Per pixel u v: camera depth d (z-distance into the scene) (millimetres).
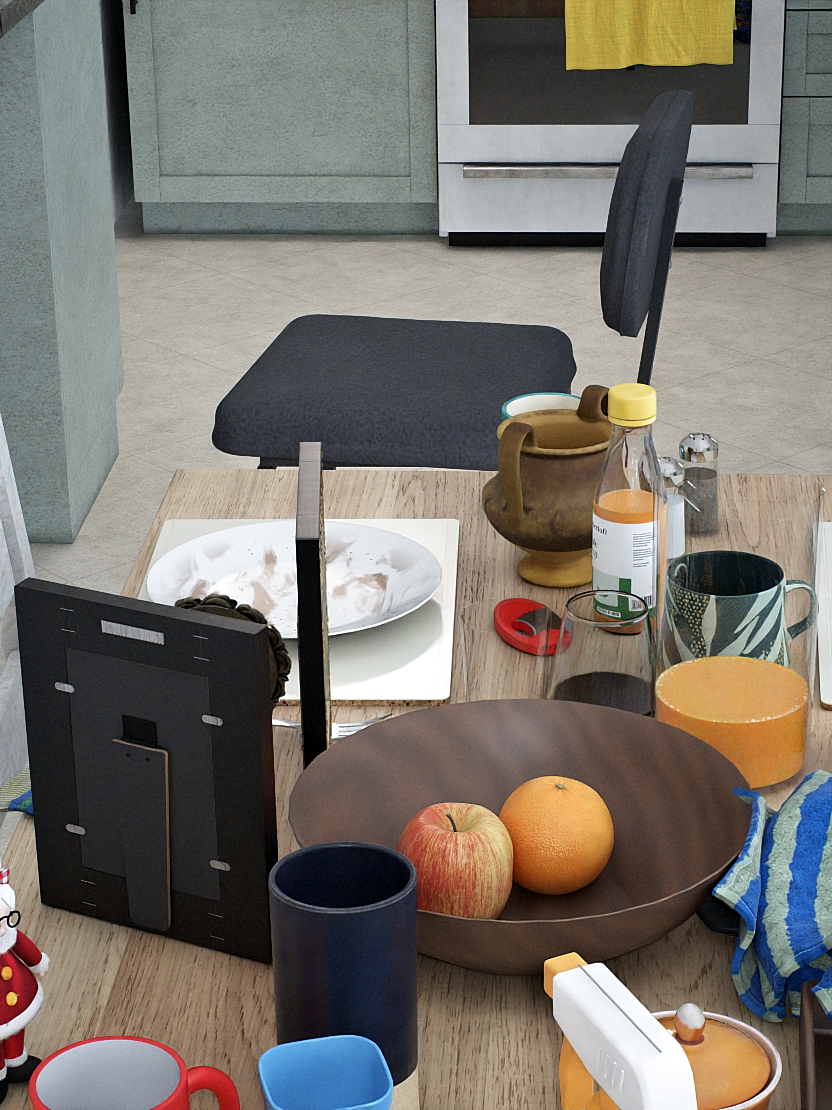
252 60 5652
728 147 5571
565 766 1697
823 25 5525
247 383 3457
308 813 1597
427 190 5731
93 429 4325
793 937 1475
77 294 4180
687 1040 1364
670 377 4897
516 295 5414
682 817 1638
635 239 3181
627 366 4963
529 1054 1468
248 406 3394
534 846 1591
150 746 1538
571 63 5460
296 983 1344
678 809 1644
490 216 5680
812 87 5579
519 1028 1493
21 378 4063
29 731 1583
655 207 3210
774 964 1470
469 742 1700
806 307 5299
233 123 5711
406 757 1684
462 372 3476
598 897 1621
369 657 1958
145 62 5663
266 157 5736
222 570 2102
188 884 1568
